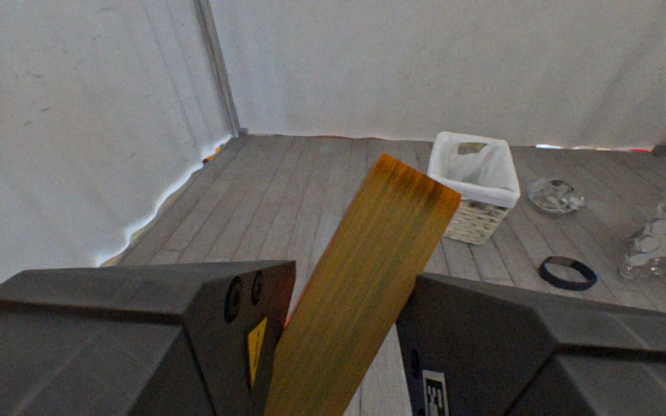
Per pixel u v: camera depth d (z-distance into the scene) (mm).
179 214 637
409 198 86
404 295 87
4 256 371
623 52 712
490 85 810
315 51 804
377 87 855
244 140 947
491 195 465
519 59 754
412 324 86
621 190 703
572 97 805
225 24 779
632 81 766
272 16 751
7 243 375
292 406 88
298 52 803
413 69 800
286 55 810
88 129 468
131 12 545
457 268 510
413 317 86
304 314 88
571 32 698
